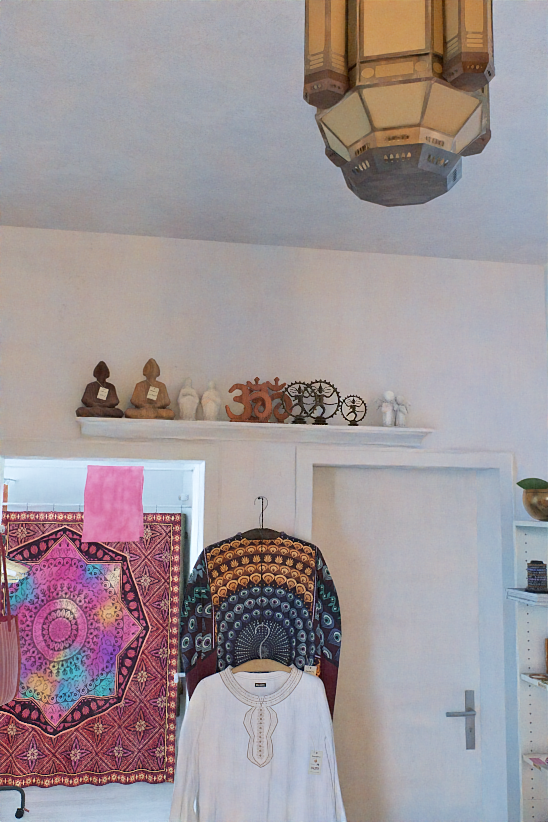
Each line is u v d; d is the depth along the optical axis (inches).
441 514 126.16
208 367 114.24
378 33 42.19
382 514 124.44
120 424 107.29
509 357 122.87
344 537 122.89
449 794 120.69
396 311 120.50
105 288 113.04
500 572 117.95
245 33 65.41
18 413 108.71
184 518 235.98
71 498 267.75
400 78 41.17
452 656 123.53
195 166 91.18
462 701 122.90
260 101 76.35
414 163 42.60
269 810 103.19
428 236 113.41
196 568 108.37
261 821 102.04
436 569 124.86
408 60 41.44
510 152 86.43
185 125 81.39
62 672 208.14
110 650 210.04
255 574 108.98
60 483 267.74
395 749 120.11
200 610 108.02
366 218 106.73
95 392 107.99
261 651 108.04
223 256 116.76
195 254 116.04
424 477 126.45
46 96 76.00
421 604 123.71
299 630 109.60
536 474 121.17
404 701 121.29
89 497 210.54
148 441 111.36
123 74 71.92
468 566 125.87
